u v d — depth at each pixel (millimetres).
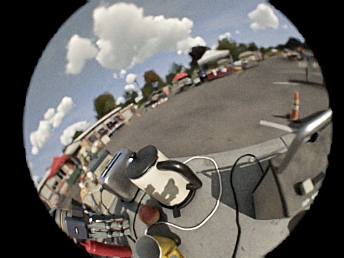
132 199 313
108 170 322
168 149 1855
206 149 1350
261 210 78
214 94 3465
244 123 1324
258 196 111
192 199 242
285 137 194
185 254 77
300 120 511
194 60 26893
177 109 4149
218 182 255
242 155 280
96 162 422
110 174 281
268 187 76
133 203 306
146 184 175
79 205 933
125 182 323
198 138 1680
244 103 1804
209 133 1634
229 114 1786
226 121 1651
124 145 3712
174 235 145
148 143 2589
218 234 109
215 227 132
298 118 556
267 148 230
